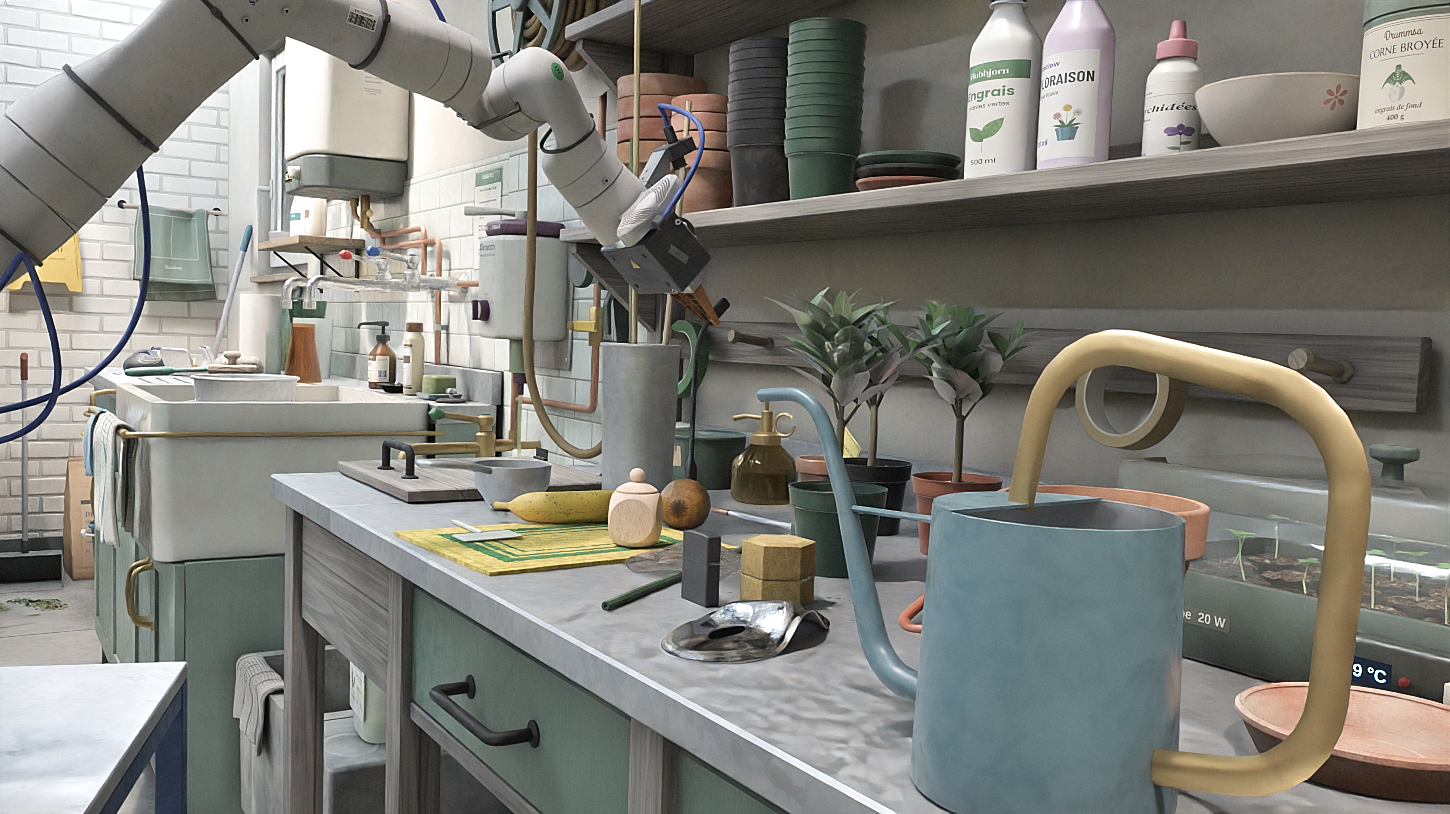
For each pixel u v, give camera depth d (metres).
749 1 1.549
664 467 1.458
